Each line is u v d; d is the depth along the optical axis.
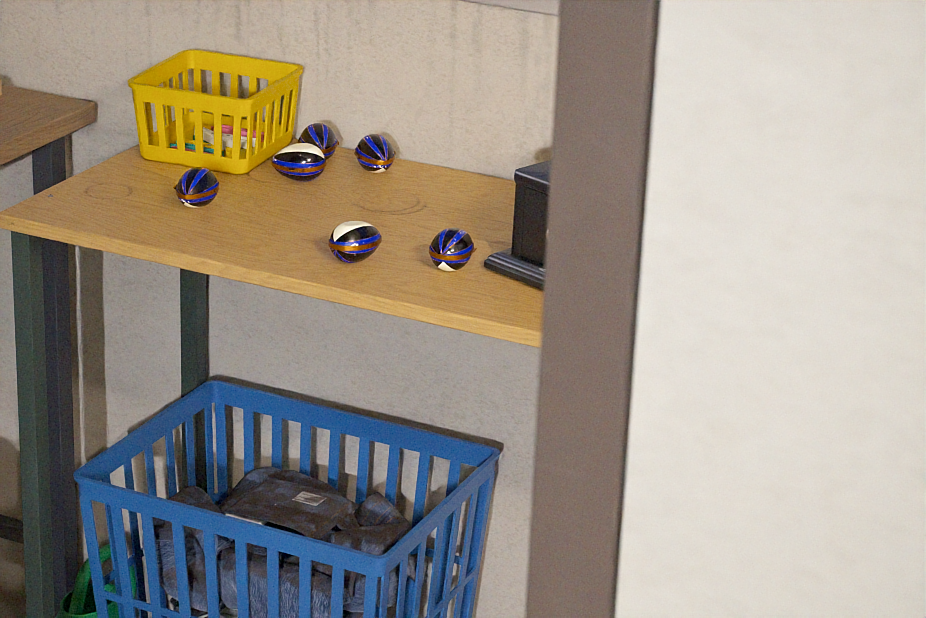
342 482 3.012
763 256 0.647
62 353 3.055
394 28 2.746
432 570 2.711
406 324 2.883
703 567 0.691
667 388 0.675
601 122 0.651
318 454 3.014
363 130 2.814
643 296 0.668
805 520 0.670
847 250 0.635
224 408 2.974
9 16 2.993
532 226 2.411
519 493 2.895
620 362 0.675
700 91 0.639
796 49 0.622
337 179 2.708
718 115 0.639
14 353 3.187
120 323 3.085
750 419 0.667
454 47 2.719
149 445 2.848
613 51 0.642
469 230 2.564
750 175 0.640
